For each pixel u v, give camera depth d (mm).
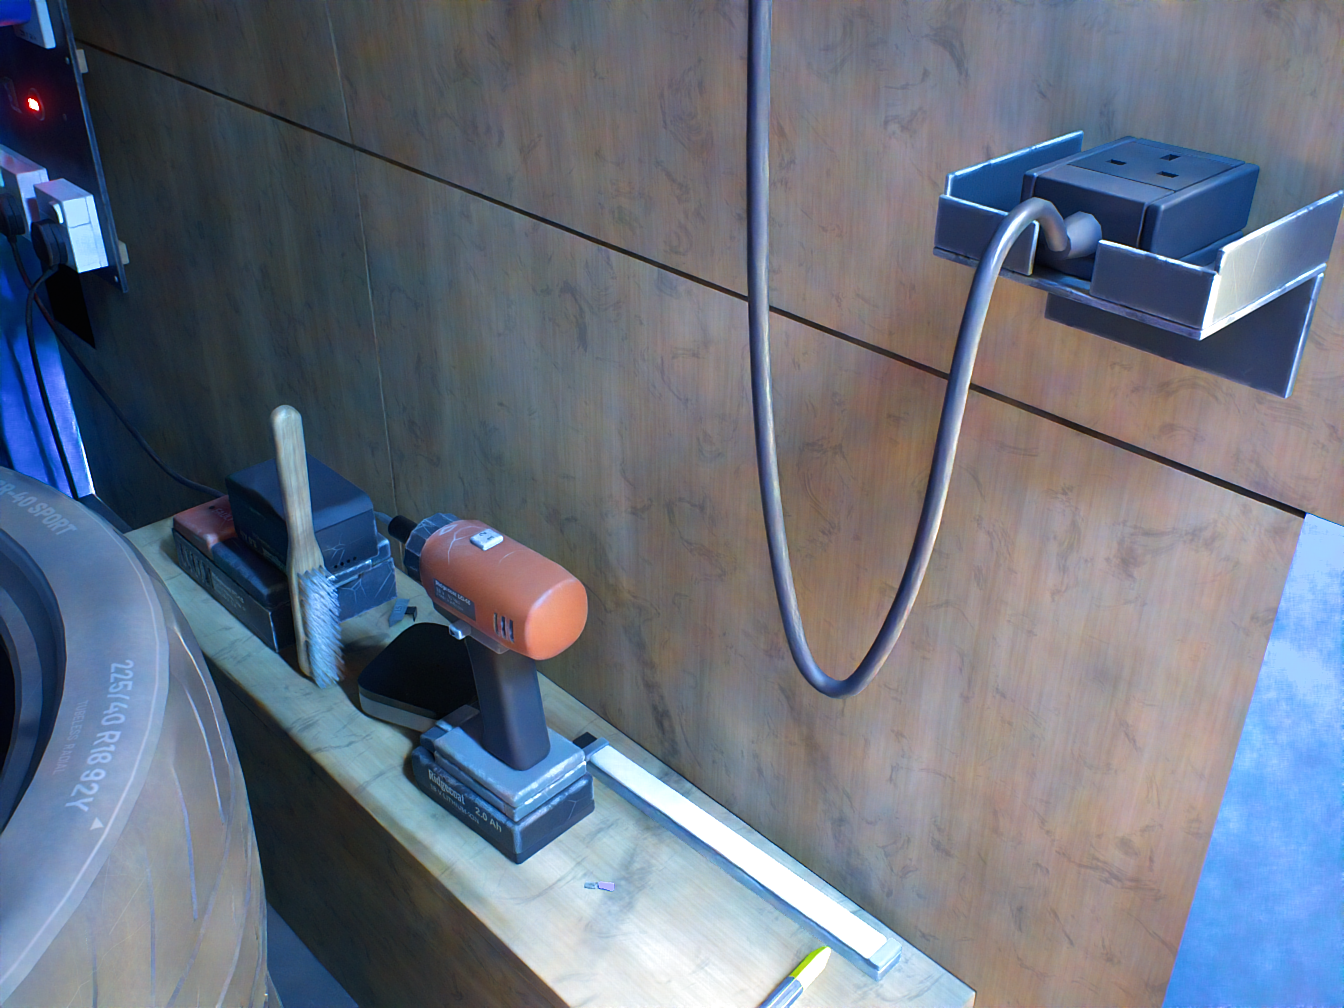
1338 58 502
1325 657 608
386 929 1088
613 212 870
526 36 861
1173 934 735
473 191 995
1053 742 751
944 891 867
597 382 954
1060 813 766
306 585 1084
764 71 451
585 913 935
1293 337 549
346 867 1108
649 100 799
